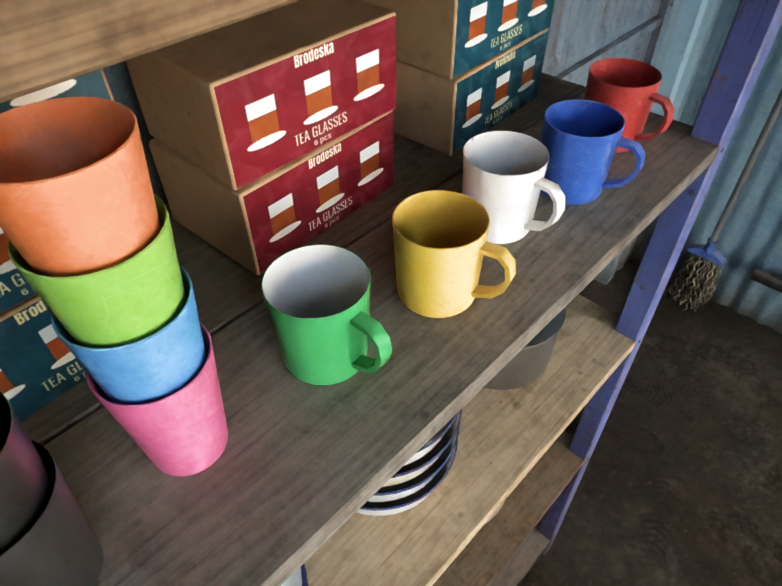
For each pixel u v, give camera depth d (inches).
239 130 18.38
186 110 18.78
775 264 79.66
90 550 13.74
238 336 19.97
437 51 24.78
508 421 33.94
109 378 12.71
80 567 13.33
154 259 11.36
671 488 67.62
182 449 15.13
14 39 5.07
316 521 15.35
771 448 71.08
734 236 81.58
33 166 11.45
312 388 18.38
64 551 12.54
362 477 16.22
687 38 65.15
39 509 11.67
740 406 75.41
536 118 30.36
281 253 22.36
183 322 12.76
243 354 19.40
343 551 28.80
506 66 27.82
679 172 26.65
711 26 69.66
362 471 16.35
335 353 17.19
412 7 24.47
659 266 33.89
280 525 15.29
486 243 18.77
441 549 28.80
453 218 20.69
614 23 57.56
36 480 11.51
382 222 24.48
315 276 18.93
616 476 68.77
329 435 17.18
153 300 11.84
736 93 26.41
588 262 22.40
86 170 9.41
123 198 10.27
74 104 11.22
